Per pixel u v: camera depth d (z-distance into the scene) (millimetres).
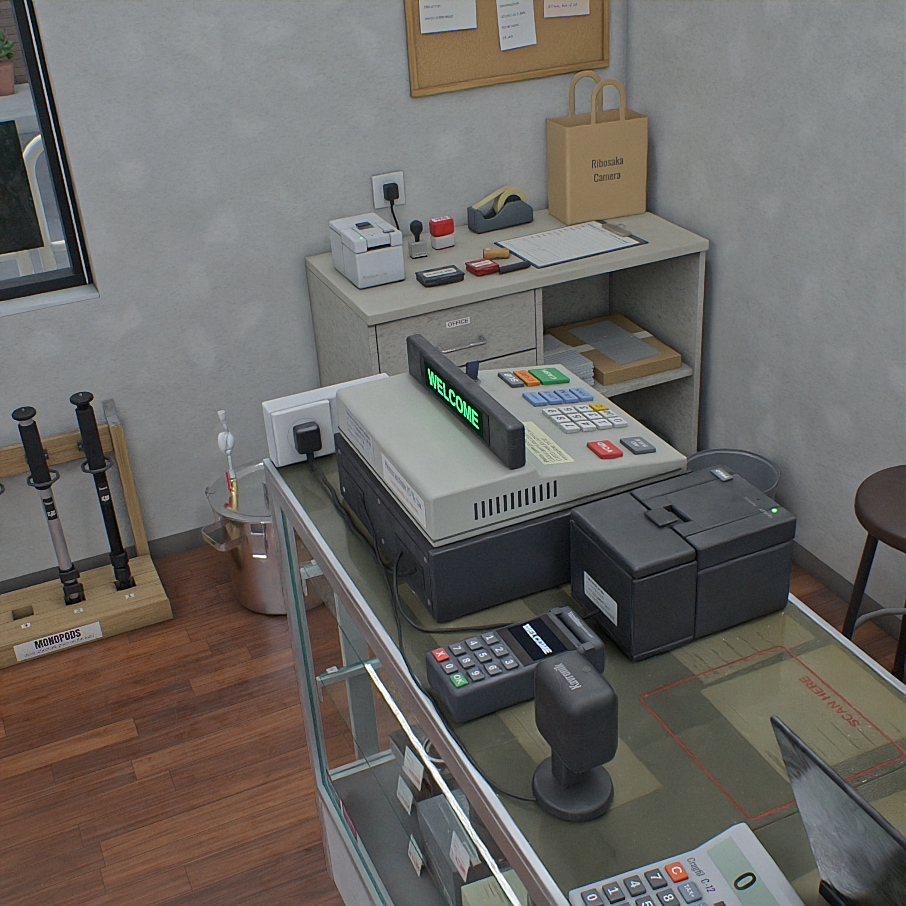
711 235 2995
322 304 2963
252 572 2891
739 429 3097
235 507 2866
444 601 1346
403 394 1513
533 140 3139
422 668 1298
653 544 1255
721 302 3028
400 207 3063
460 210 3138
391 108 2941
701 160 2955
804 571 2980
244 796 2415
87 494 3042
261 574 2884
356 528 1555
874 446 2627
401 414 1464
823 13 2438
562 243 2969
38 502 2997
